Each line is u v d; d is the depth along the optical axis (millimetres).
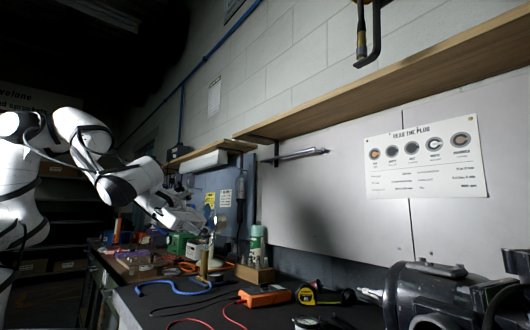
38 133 866
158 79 3495
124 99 6123
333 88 1135
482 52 617
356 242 918
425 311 314
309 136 1212
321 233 1042
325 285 1043
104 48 4594
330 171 1044
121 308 843
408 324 342
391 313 358
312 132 1200
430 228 750
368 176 910
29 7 4052
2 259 4730
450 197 721
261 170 1482
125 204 761
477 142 694
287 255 1230
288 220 1202
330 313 774
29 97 5213
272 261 1309
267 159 1276
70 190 5347
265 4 1674
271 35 1576
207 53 2371
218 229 1376
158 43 3517
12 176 883
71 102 5554
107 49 4617
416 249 771
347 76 1085
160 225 2719
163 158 3086
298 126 1119
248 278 1084
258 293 809
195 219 842
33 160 929
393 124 868
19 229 891
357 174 947
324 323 692
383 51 974
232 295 901
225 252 1683
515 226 627
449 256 711
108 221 5232
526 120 636
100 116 5806
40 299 3850
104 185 730
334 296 928
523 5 517
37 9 4075
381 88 775
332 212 1012
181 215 792
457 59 640
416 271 362
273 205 1301
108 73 5726
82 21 4235
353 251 924
